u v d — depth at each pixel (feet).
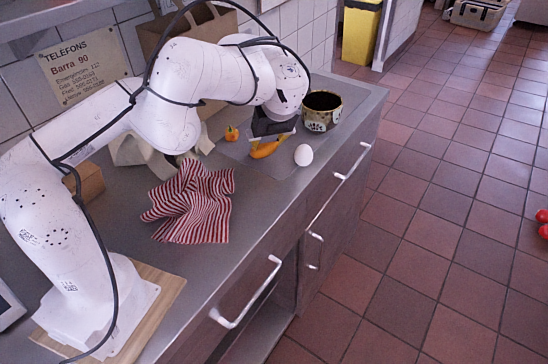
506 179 6.939
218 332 2.391
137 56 3.268
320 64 6.652
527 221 6.151
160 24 3.119
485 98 9.208
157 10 3.048
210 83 1.554
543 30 12.583
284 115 2.214
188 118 1.575
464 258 5.614
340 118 3.400
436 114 8.685
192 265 2.220
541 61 10.754
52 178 1.508
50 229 1.341
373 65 10.389
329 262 4.699
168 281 2.102
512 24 13.058
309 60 6.208
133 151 2.859
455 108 8.872
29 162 1.536
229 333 3.403
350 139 3.275
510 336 4.704
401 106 8.980
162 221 2.491
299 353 4.586
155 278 2.118
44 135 1.603
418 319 4.895
